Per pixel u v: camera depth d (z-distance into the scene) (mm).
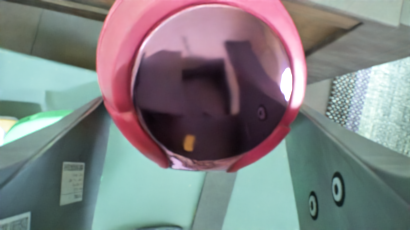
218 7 101
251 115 109
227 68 104
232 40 103
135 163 509
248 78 106
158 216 508
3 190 70
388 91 977
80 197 115
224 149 112
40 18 1030
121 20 109
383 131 974
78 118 114
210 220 502
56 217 97
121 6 116
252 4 104
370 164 79
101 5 683
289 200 499
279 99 110
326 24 446
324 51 540
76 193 111
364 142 94
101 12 712
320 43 537
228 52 103
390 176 71
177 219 507
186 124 108
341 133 101
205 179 502
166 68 103
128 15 107
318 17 395
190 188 505
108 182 511
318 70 716
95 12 715
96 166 132
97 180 134
